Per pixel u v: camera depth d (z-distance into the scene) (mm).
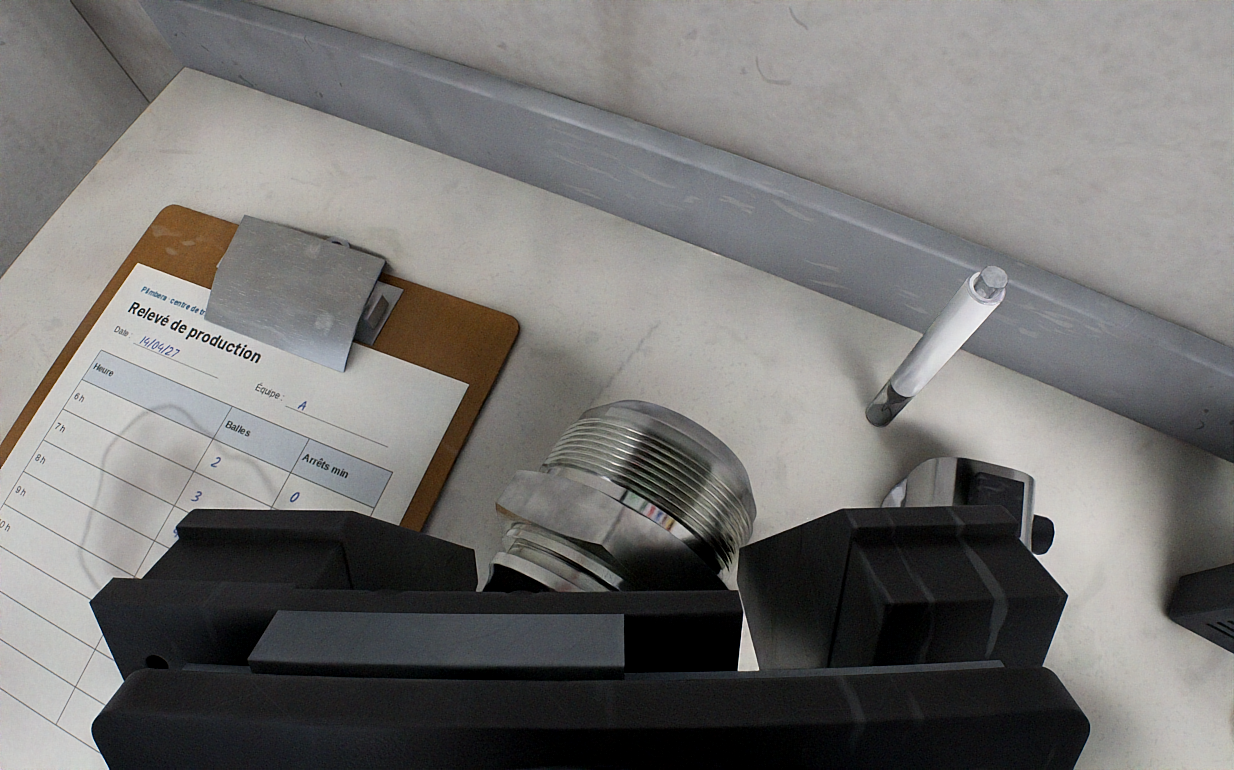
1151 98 199
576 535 165
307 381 329
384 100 360
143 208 376
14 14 402
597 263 355
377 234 364
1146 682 273
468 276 353
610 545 161
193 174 385
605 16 270
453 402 323
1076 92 210
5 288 359
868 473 311
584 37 284
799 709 64
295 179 380
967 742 65
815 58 245
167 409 325
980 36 210
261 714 63
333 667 70
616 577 166
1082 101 212
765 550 153
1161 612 284
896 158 269
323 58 349
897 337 336
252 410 324
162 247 362
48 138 460
